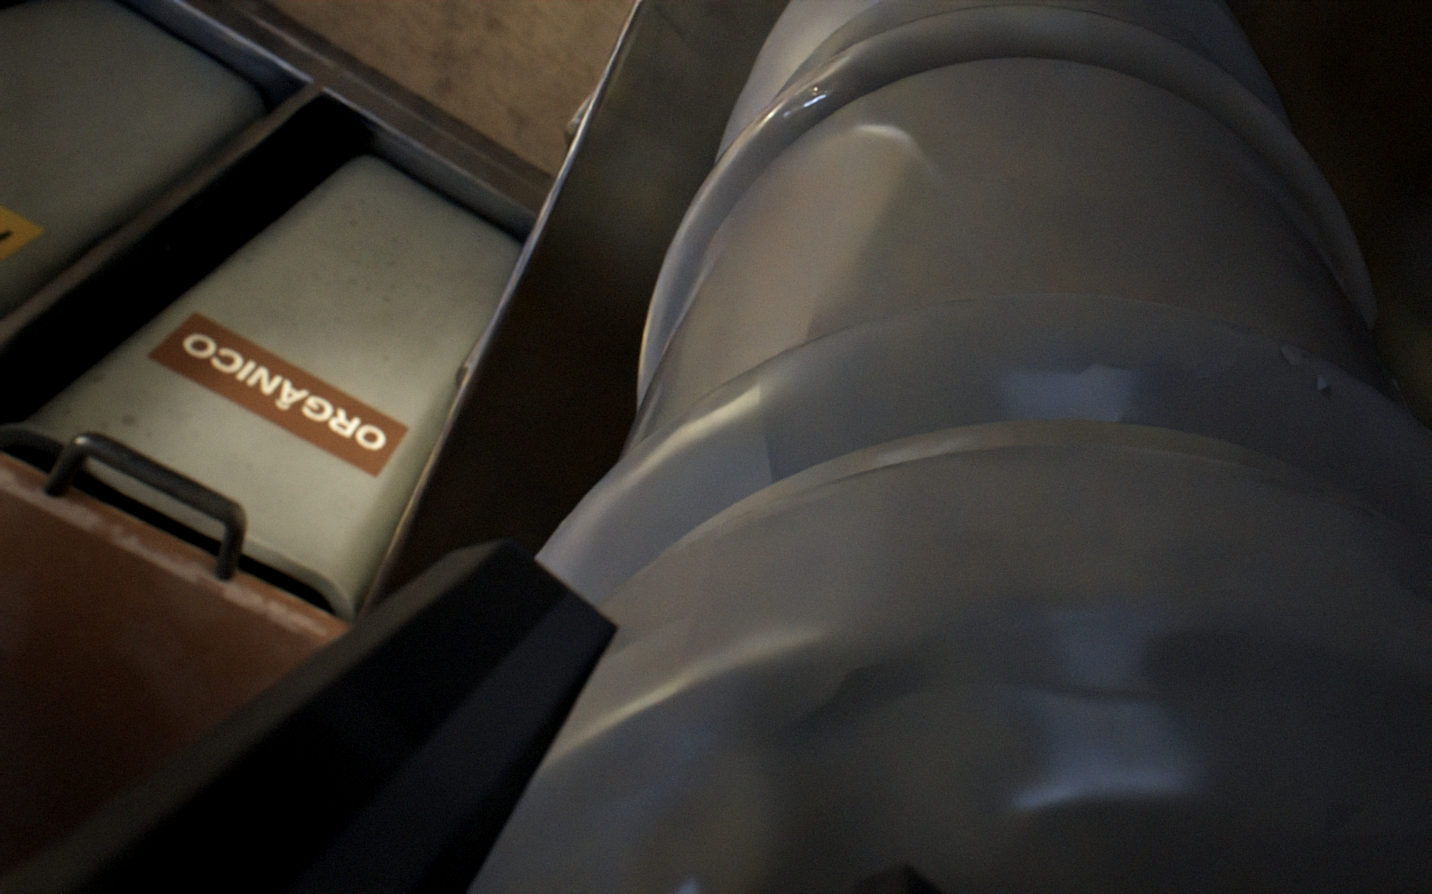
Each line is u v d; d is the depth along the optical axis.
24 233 0.872
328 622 0.738
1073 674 0.080
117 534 0.703
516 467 0.324
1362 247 0.321
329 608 1.159
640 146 0.301
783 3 0.293
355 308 1.015
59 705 0.732
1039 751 0.077
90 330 0.872
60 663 0.723
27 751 0.740
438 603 0.054
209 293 0.934
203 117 1.085
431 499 0.325
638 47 0.294
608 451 0.325
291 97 1.175
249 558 1.148
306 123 1.130
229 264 0.975
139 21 1.133
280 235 1.029
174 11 1.106
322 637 0.731
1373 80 0.308
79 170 0.949
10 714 0.731
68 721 0.735
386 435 0.929
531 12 1.203
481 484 0.325
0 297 0.828
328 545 0.826
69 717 0.734
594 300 0.312
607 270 0.310
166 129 1.043
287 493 0.838
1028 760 0.077
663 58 0.295
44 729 0.736
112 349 0.928
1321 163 0.314
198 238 0.996
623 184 0.303
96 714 0.735
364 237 1.090
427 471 0.324
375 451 0.911
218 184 0.984
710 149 0.302
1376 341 0.330
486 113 1.229
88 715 0.735
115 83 1.049
